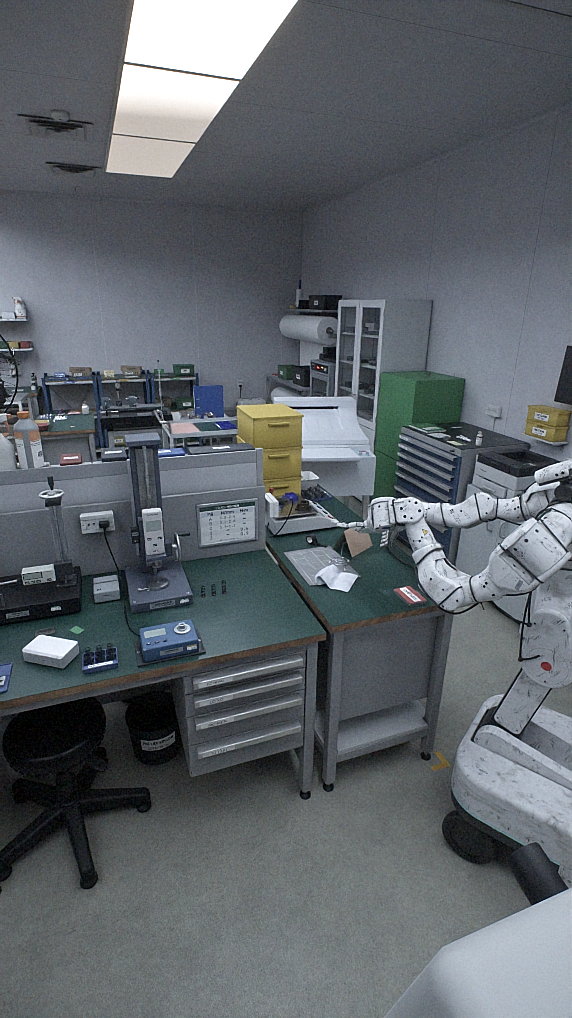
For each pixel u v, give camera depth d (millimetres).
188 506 2137
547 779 1685
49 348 6153
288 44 2334
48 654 1558
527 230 3341
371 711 2051
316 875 1764
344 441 3675
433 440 3598
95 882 1723
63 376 6155
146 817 1955
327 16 2102
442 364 4307
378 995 1459
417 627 1976
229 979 1490
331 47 2356
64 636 1711
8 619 1756
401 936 1596
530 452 3321
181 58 2403
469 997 109
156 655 1585
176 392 6832
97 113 3223
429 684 2102
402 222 4607
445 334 4227
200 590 1994
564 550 1342
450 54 2409
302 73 2627
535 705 1690
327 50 2385
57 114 3176
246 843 1865
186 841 1870
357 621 1779
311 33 2236
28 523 1943
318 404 4033
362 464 3502
